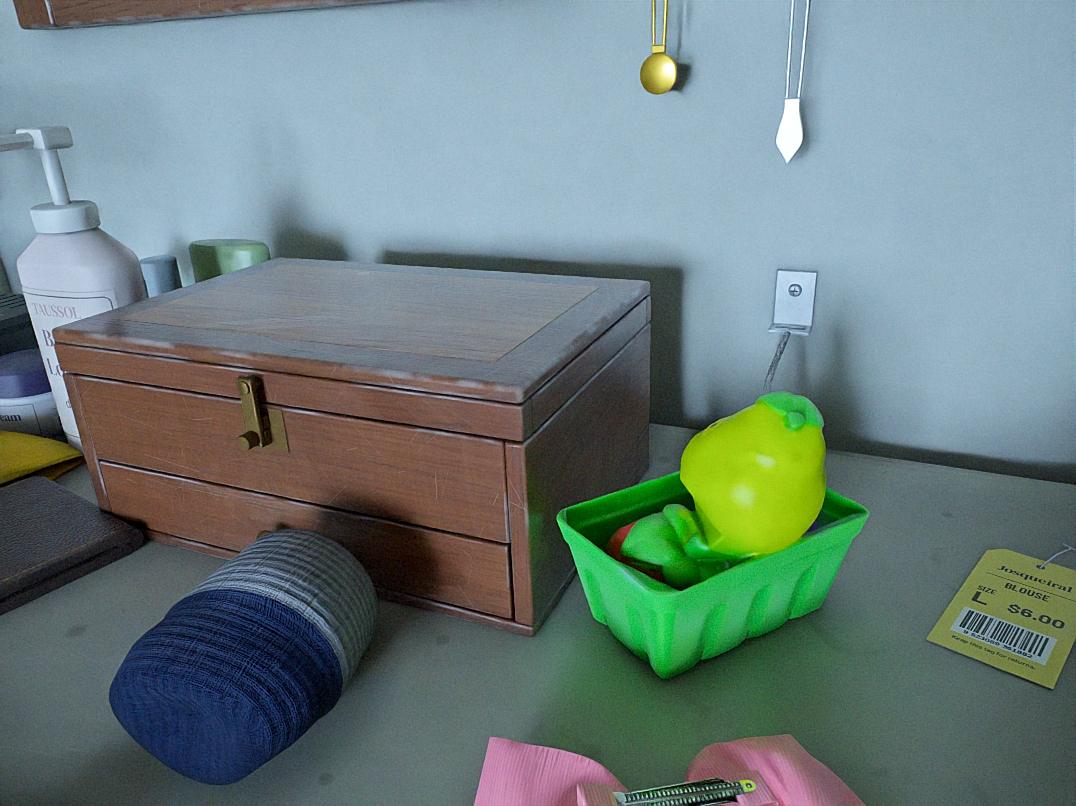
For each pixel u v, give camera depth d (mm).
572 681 324
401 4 556
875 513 433
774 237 504
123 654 352
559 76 526
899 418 511
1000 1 415
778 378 536
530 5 518
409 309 411
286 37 605
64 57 710
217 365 369
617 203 540
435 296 432
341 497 366
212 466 395
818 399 529
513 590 348
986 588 367
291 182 652
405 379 326
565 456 357
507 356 338
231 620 282
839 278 496
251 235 691
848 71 455
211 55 641
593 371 377
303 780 285
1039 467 486
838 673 323
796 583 335
